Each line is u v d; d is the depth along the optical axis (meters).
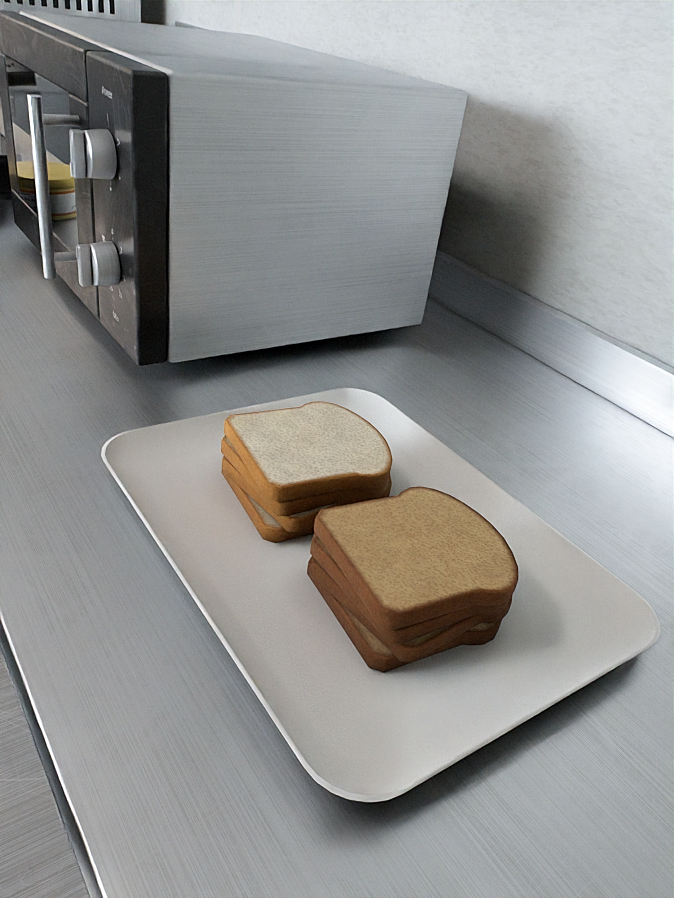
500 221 0.897
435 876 0.337
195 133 0.605
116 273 0.667
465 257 0.959
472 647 0.455
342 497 0.522
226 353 0.737
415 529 0.467
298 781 0.368
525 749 0.402
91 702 0.391
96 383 0.682
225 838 0.339
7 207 1.094
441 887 0.333
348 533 0.454
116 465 0.555
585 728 0.419
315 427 0.559
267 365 0.759
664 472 0.678
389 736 0.393
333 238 0.738
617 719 0.427
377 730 0.395
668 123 0.699
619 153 0.748
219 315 0.708
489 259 0.925
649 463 0.688
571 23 0.761
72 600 0.451
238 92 0.607
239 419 0.552
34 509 0.519
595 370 0.798
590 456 0.685
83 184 0.707
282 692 0.405
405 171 0.745
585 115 0.771
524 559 0.536
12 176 0.943
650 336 0.762
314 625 0.454
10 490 0.533
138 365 0.723
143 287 0.650
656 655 0.476
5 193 1.120
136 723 0.384
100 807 0.344
